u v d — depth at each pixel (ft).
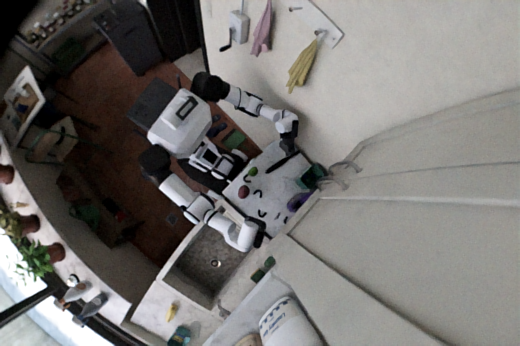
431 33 0.512
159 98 1.123
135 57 2.095
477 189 0.369
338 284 0.591
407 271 0.441
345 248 0.758
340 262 0.712
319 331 1.401
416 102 1.091
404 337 0.288
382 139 1.428
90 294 1.309
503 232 0.246
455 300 0.268
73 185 1.778
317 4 0.745
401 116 1.337
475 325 0.191
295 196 3.279
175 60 3.373
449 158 0.564
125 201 3.542
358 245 0.707
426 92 0.942
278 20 1.059
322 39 1.060
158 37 2.207
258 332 1.416
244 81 2.503
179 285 2.590
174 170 4.283
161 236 4.288
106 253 2.402
